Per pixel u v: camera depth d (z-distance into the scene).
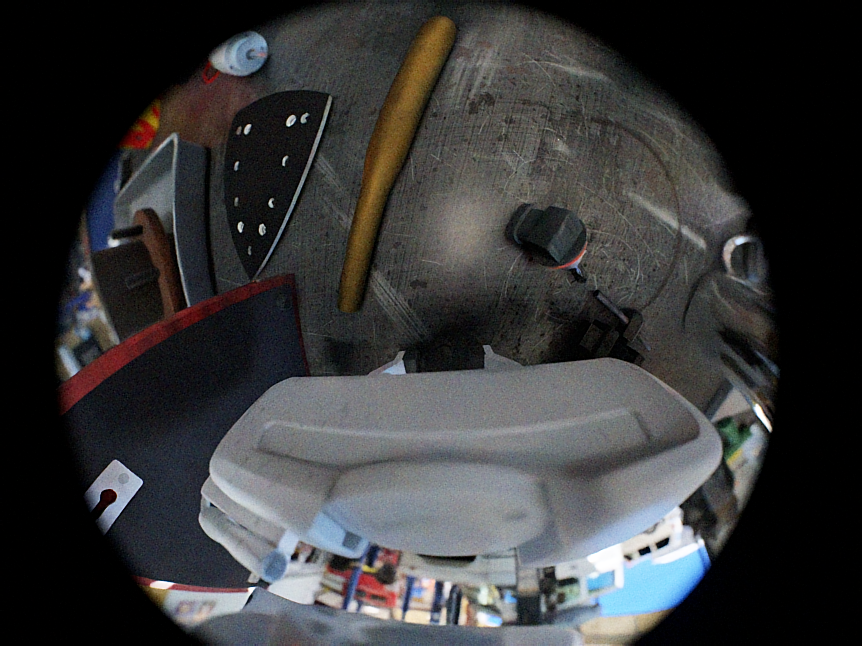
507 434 0.054
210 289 0.143
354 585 4.596
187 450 0.057
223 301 0.077
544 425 0.051
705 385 0.098
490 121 0.063
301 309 0.146
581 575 1.454
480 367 0.121
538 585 1.139
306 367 0.174
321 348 0.163
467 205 0.093
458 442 0.055
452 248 0.107
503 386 0.071
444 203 0.094
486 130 0.067
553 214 0.065
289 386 0.093
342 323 0.146
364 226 0.093
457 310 0.126
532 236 0.075
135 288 0.077
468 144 0.074
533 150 0.067
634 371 0.057
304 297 0.140
